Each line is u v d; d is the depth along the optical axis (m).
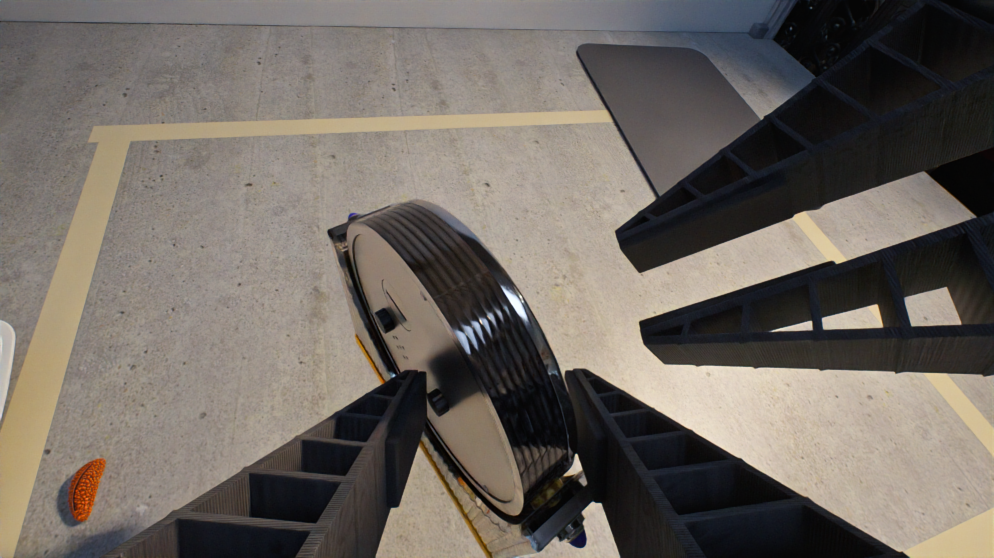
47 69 0.402
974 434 0.330
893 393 0.340
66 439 0.237
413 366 0.113
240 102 0.417
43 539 0.212
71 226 0.312
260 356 0.279
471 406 0.083
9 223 0.306
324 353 0.287
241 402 0.262
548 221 0.389
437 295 0.072
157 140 0.372
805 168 0.077
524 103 0.490
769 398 0.320
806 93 0.080
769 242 0.419
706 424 0.300
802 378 0.335
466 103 0.473
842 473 0.295
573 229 0.388
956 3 0.074
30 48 0.415
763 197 0.080
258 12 0.487
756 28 0.686
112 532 0.217
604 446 0.072
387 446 0.071
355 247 0.106
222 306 0.295
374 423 0.074
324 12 0.506
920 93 0.072
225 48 0.462
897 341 0.058
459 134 0.440
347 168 0.388
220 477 0.238
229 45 0.467
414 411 0.086
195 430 0.249
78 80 0.400
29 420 0.239
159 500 0.228
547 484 0.085
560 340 0.321
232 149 0.380
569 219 0.395
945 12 0.072
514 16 0.573
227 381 0.267
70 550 0.211
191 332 0.281
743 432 0.301
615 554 0.246
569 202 0.408
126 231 0.317
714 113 0.534
